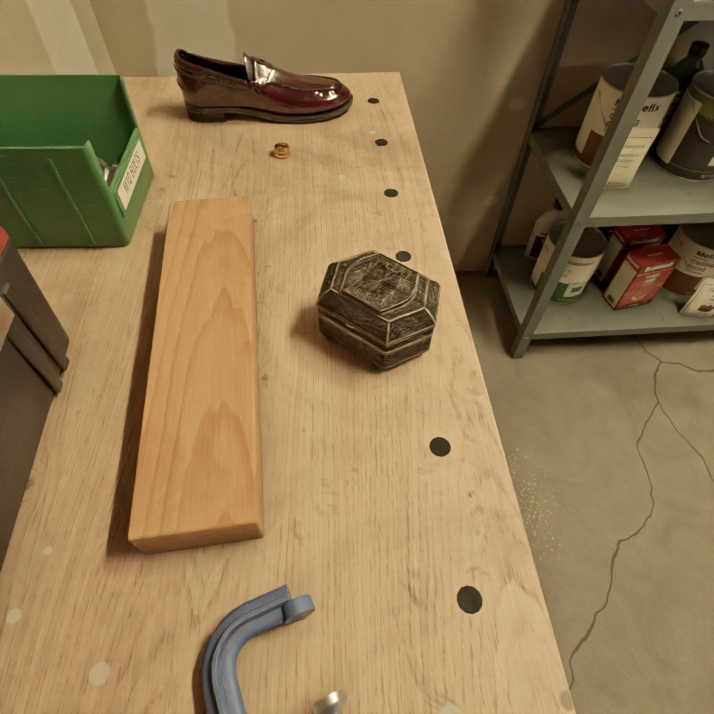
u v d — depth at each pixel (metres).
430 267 0.557
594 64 1.257
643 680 1.068
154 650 0.332
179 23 1.116
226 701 0.303
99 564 0.364
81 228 0.544
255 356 0.452
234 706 0.302
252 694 0.318
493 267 1.801
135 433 0.428
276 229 0.592
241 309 0.464
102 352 0.479
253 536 0.370
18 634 0.337
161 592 0.353
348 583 0.359
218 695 0.301
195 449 0.379
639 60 0.888
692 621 1.137
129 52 1.155
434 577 0.362
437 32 1.171
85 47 1.038
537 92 1.304
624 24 1.188
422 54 1.207
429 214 0.613
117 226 0.545
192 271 0.494
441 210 1.586
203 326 0.451
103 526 0.380
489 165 1.468
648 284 1.476
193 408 0.400
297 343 0.489
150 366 0.424
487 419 0.441
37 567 0.362
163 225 0.593
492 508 0.393
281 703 0.316
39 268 0.547
